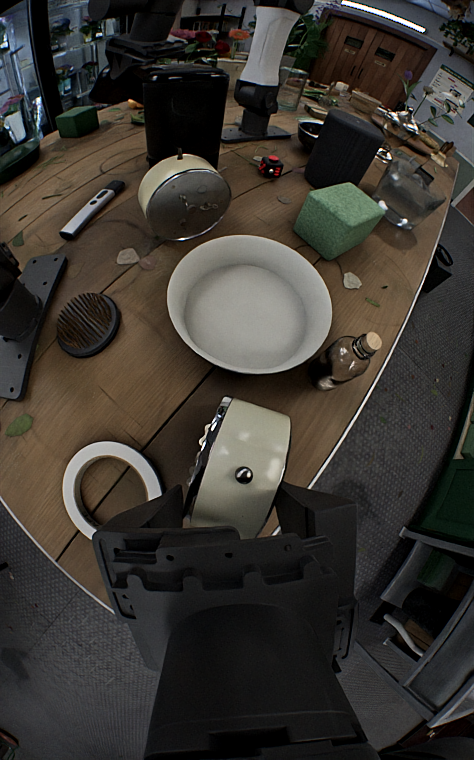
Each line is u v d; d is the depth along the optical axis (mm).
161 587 68
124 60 117
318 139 291
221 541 78
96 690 623
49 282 242
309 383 279
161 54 116
